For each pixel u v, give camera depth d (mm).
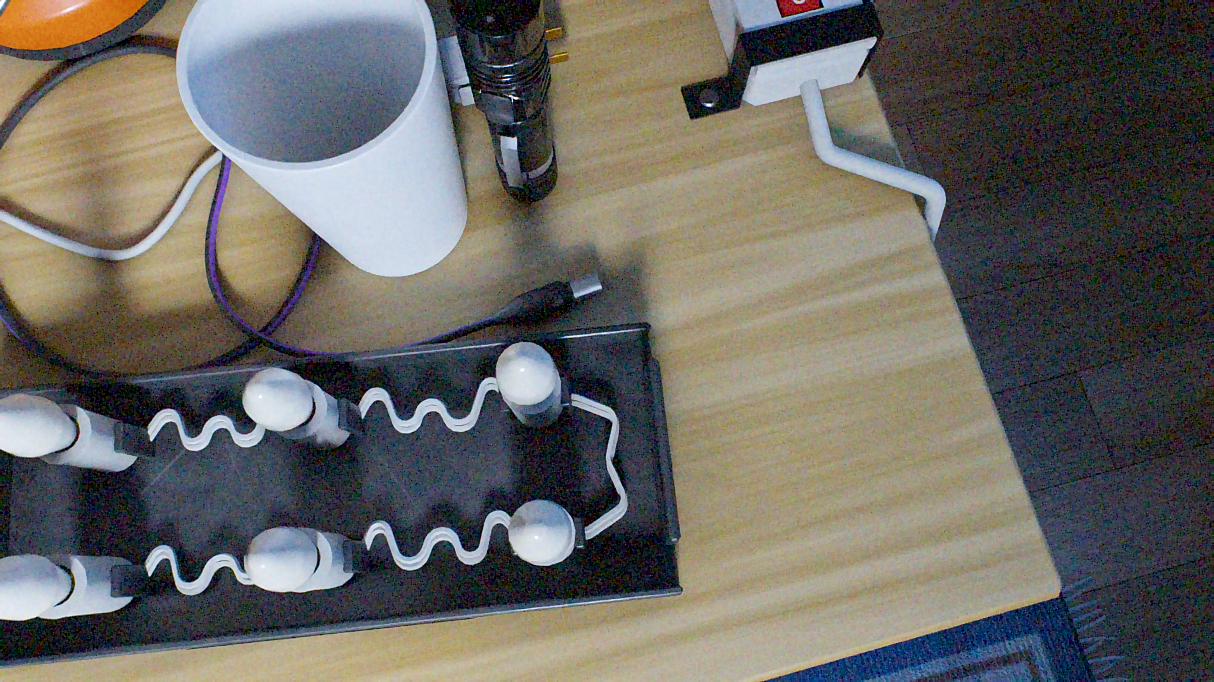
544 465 363
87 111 408
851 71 393
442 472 363
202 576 347
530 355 292
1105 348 1137
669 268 388
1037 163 1197
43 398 308
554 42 414
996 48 1239
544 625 353
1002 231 1175
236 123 303
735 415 372
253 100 316
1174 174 1192
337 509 360
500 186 397
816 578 357
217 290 381
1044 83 1226
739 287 385
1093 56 1235
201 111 271
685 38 414
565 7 418
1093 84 1224
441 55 393
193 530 358
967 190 1189
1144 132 1206
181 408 370
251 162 265
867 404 373
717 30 415
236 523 359
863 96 406
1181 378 1127
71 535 358
